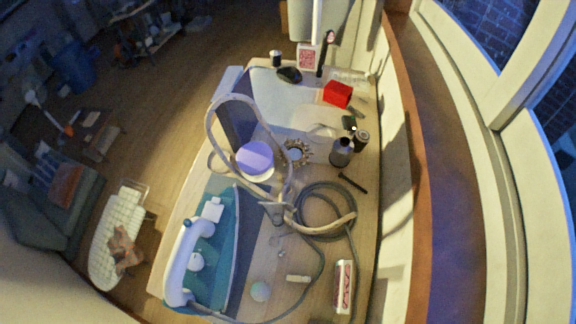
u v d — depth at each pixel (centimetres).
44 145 135.1
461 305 15.7
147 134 159.8
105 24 363.6
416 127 30.8
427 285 18.2
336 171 48.0
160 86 194.9
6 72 156.5
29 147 165.0
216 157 50.7
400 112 41.2
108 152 151.5
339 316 32.0
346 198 44.0
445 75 36.2
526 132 18.1
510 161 21.3
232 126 41.5
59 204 96.9
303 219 41.7
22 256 47.3
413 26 50.9
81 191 110.8
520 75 16.3
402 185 34.9
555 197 11.7
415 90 33.7
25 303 24.0
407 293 22.8
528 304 10.6
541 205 13.9
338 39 80.0
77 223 105.8
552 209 11.9
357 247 38.9
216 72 199.9
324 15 66.5
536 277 11.3
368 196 44.5
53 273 62.9
